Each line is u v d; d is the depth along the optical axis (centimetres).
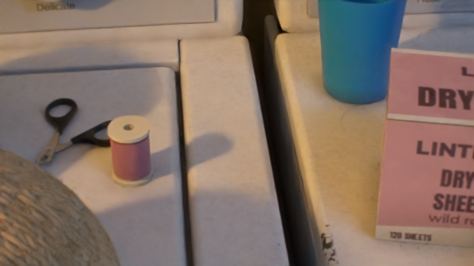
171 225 68.0
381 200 65.1
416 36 90.3
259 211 69.6
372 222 68.6
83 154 74.7
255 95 82.2
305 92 82.4
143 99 81.0
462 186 63.5
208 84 83.3
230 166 73.9
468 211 64.6
